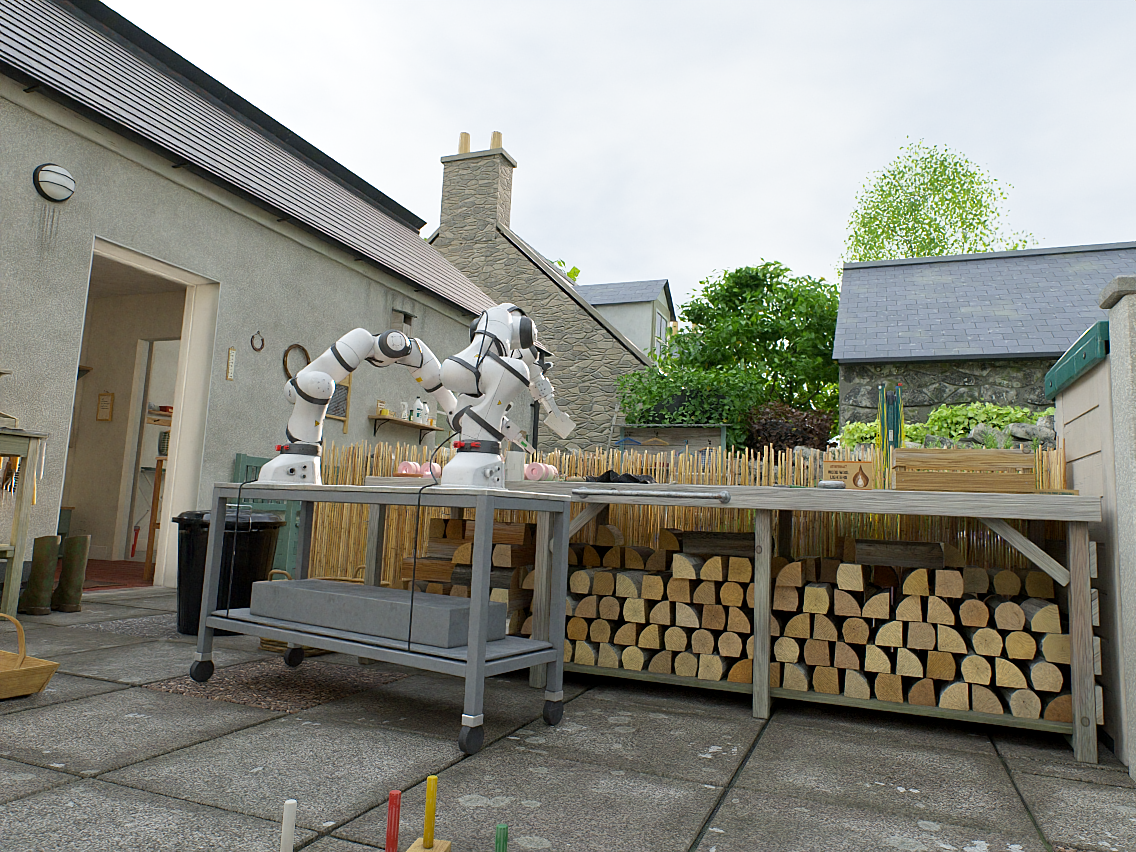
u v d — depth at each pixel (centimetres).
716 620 250.1
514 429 294.6
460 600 222.2
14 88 392.5
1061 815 162.0
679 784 170.3
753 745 205.9
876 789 172.7
